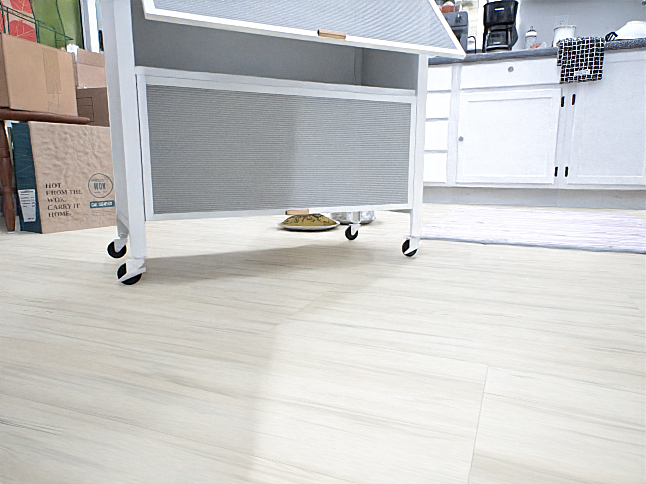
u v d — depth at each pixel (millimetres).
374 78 1575
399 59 1452
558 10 3321
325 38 1004
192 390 588
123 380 615
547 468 444
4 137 1830
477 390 591
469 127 3072
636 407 557
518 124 2965
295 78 1540
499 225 2075
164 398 569
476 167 3092
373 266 1286
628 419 531
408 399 567
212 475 431
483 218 2322
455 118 3109
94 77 2668
